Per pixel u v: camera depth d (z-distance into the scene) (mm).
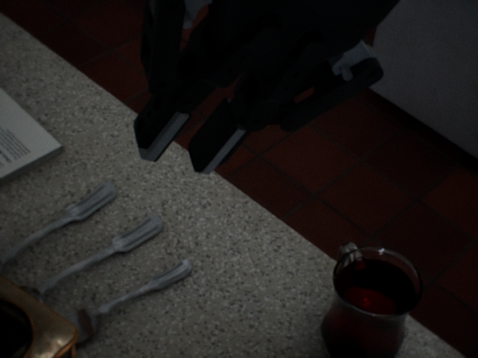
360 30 486
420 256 2115
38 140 946
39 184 922
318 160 2275
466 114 2218
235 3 486
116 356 807
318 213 2170
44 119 978
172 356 812
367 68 541
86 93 1008
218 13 491
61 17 2531
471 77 2159
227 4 485
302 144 2304
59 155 948
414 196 2228
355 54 541
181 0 475
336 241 2122
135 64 2435
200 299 853
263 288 867
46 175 930
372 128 2361
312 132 2333
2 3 2551
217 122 564
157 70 504
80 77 1023
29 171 931
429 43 2194
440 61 2197
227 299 856
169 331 828
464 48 2135
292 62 515
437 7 2131
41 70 1025
